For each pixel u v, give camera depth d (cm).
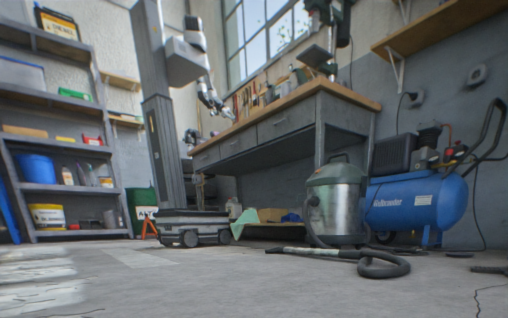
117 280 79.9
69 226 283.2
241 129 207.9
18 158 248.7
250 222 243.6
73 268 104.1
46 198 287.2
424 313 47.4
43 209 263.7
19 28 223.7
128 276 86.0
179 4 319.4
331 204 131.8
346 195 130.0
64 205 297.8
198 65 165.2
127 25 294.5
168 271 94.1
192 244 186.7
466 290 62.6
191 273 89.6
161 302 56.5
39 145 267.2
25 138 241.0
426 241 146.8
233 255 139.4
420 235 178.2
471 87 140.6
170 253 153.9
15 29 229.3
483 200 148.2
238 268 98.3
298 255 135.2
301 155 223.7
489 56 133.3
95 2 274.6
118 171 290.0
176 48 152.6
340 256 111.8
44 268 106.0
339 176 126.1
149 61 156.0
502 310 48.3
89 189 278.3
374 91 179.7
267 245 200.0
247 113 280.5
